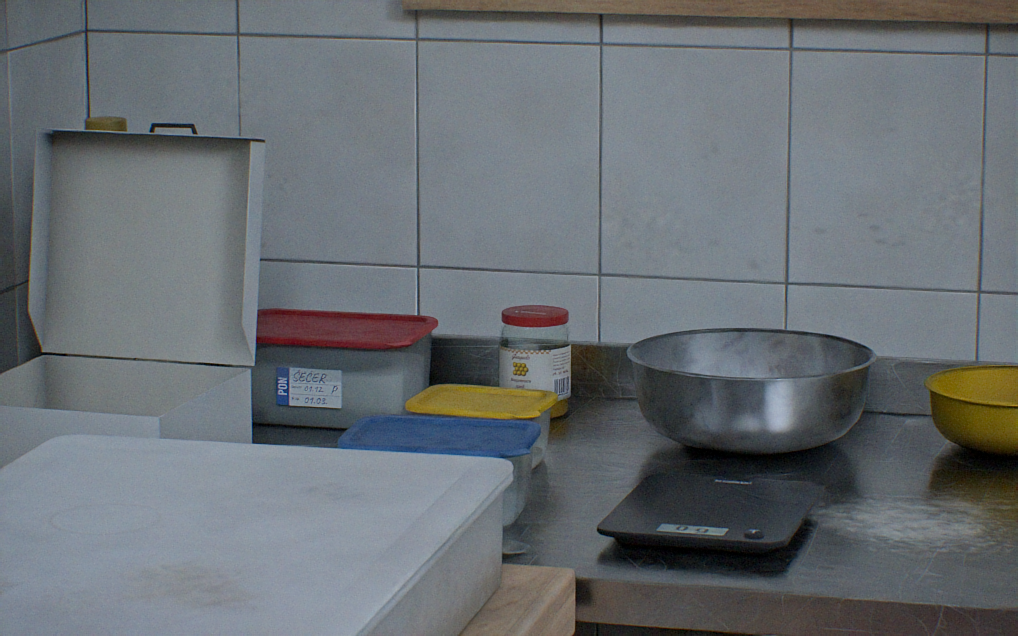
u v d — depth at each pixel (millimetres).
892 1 3044
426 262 3246
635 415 3122
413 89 3212
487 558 2366
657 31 3136
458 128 3209
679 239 3173
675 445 2991
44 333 2945
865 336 3145
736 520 2638
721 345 3098
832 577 2524
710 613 2501
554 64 3169
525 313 3089
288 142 3258
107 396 2931
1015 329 3105
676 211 3168
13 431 2721
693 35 3127
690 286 3181
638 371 2952
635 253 3188
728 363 3101
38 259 2924
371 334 3081
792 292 3155
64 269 2938
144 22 3271
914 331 3132
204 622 1983
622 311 3204
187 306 2901
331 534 2201
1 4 3063
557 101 3176
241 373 2860
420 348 3244
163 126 3129
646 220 3178
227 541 2181
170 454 2444
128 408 2927
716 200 3156
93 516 2250
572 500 2776
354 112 3233
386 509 2272
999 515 2725
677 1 3098
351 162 3245
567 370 3097
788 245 3147
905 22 3071
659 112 3152
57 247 2939
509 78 3184
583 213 3193
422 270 3250
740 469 2894
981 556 2589
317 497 2307
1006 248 3091
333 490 2328
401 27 3202
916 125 3089
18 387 2892
